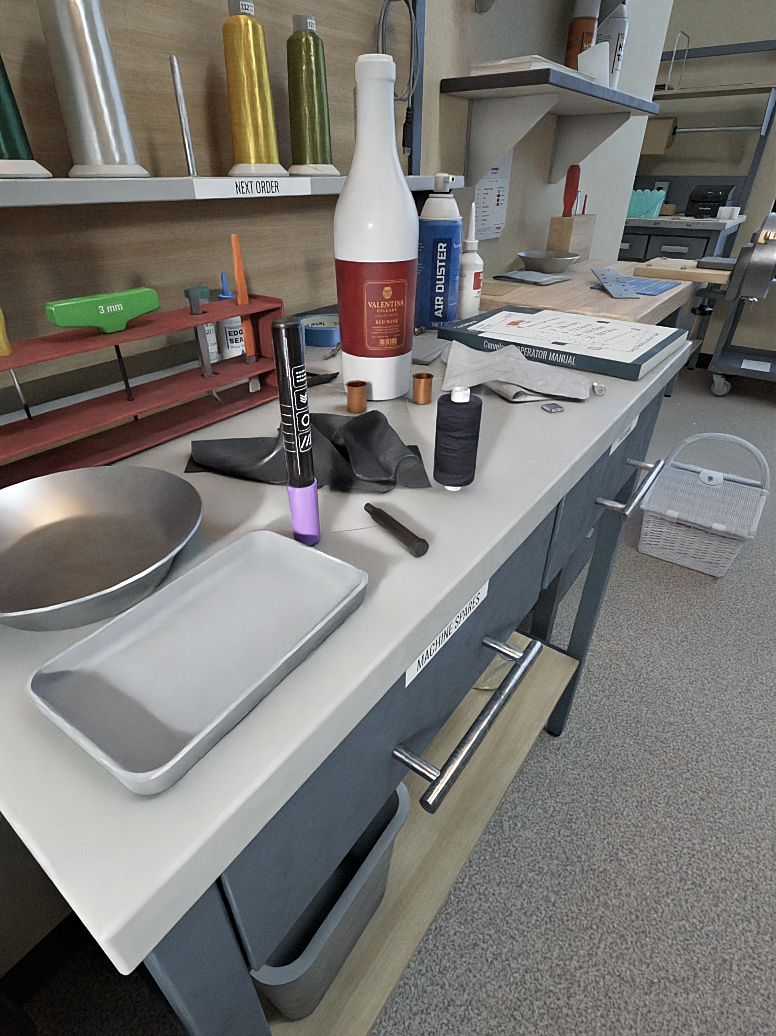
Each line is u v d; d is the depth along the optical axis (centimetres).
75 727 21.4
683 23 292.9
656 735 125.0
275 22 61.2
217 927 25.4
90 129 44.7
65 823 19.9
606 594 166.8
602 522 93.4
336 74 70.2
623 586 170.0
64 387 59.6
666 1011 83.9
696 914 94.8
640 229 285.5
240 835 21.4
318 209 75.2
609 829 107.1
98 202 44.6
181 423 50.3
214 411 52.8
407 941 70.0
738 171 305.8
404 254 49.4
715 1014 83.5
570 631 153.4
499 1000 85.0
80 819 20.1
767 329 329.3
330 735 25.0
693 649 147.5
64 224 51.0
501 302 102.2
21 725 23.5
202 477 42.6
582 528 63.0
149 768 21.4
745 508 167.1
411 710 36.2
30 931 81.2
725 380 308.4
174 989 24.1
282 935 31.1
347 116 73.9
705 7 285.3
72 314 40.3
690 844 104.7
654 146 300.5
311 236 75.7
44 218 49.6
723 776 116.5
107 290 56.1
